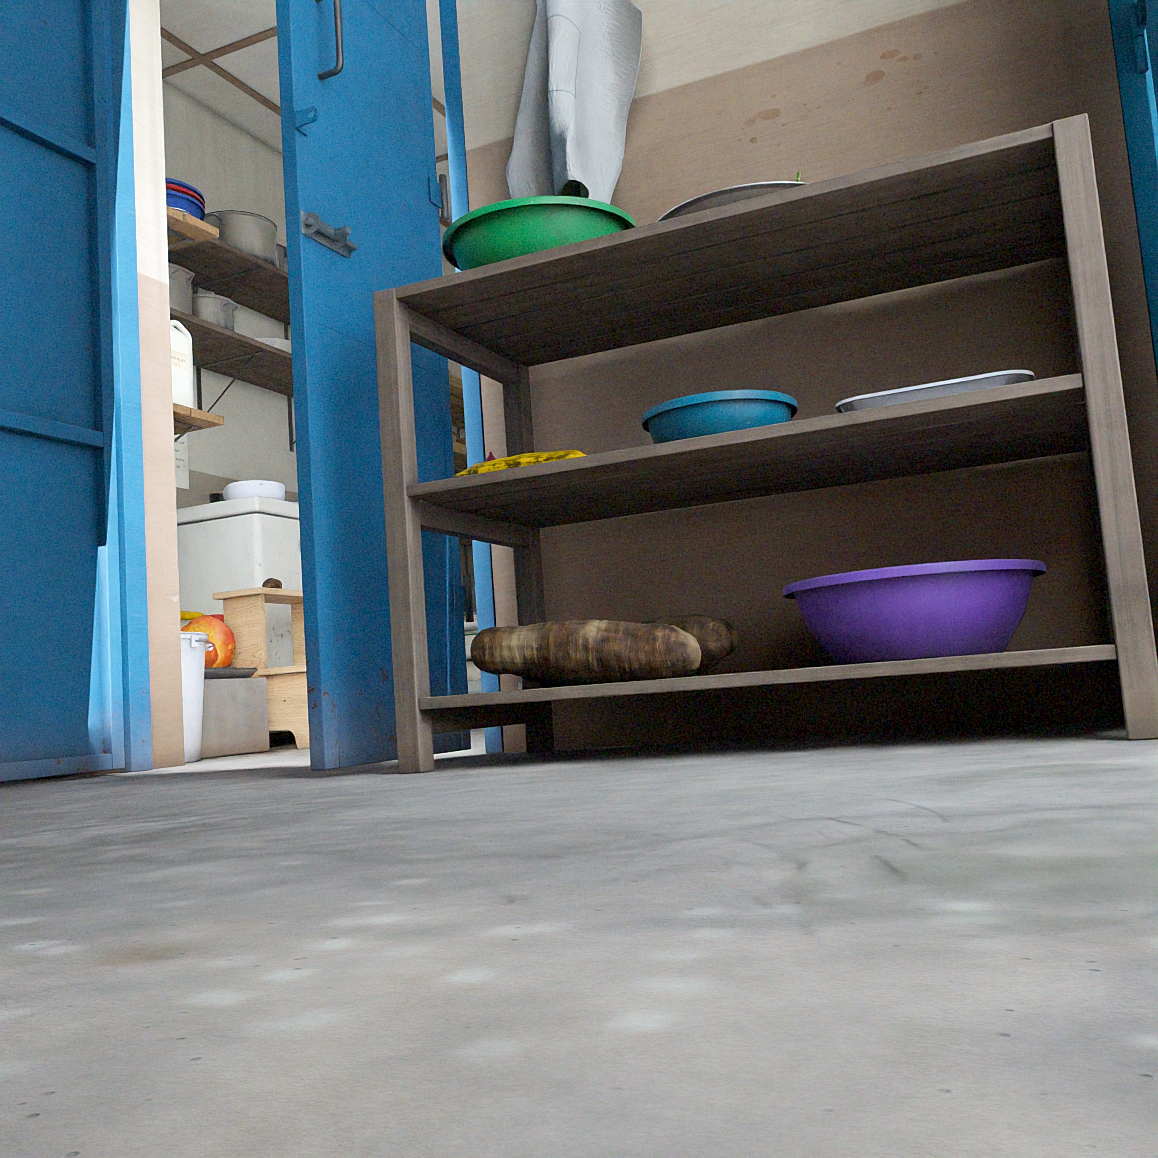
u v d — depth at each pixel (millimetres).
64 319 2477
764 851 635
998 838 620
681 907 489
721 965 382
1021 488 1794
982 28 1868
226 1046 329
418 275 2125
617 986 364
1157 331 1729
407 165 2133
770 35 2020
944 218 1584
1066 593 1756
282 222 5201
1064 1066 263
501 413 2193
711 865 599
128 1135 262
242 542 3858
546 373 2159
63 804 1531
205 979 417
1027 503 1788
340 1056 311
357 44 2019
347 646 1794
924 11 1910
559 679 1675
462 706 1639
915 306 1882
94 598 2468
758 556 1962
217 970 431
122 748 2460
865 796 887
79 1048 338
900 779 1009
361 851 770
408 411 1734
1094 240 1328
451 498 1741
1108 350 1314
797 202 1493
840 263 1732
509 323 1887
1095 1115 233
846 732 1880
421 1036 325
